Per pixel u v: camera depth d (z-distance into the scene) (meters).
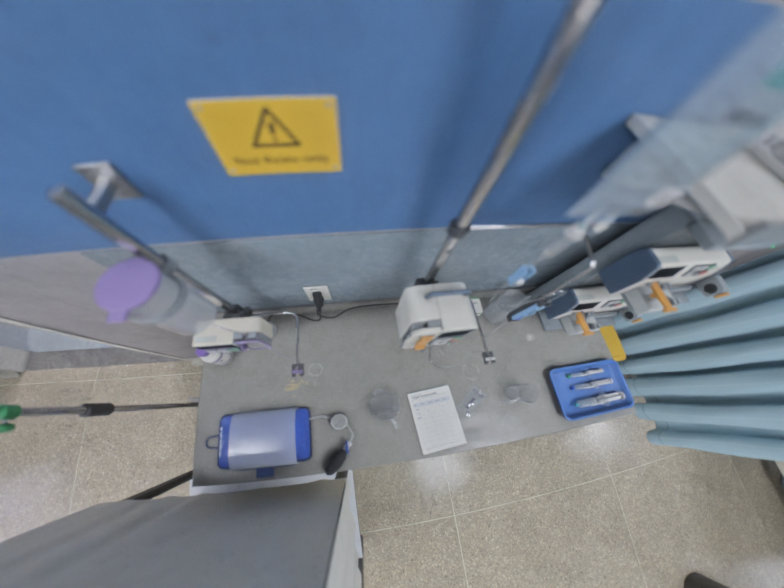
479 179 0.328
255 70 0.237
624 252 0.612
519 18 0.217
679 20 0.218
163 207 0.390
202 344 0.600
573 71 0.267
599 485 1.493
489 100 0.295
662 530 1.380
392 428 0.799
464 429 0.813
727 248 0.444
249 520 0.579
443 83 0.272
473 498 1.429
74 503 1.222
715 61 0.256
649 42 0.238
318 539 0.479
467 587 1.221
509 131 0.259
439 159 0.375
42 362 1.540
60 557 0.416
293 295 0.795
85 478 1.286
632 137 0.362
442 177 0.410
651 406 1.337
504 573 1.259
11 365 1.424
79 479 1.279
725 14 0.212
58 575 0.373
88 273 0.532
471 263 0.729
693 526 1.392
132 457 1.367
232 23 0.198
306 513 0.591
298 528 0.520
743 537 1.367
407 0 0.199
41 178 0.300
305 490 0.760
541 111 0.314
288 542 0.467
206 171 0.341
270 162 0.339
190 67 0.224
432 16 0.212
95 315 0.761
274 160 0.337
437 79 0.267
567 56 0.187
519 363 0.927
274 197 0.406
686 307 1.154
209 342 0.603
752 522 1.409
